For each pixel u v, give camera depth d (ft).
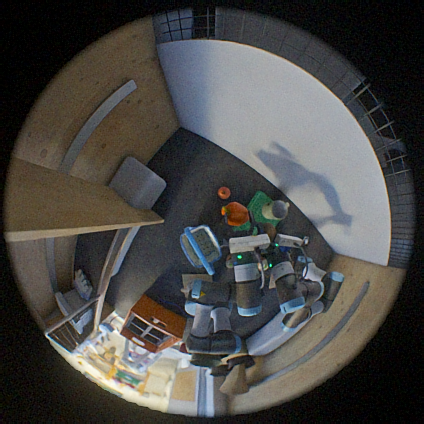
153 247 2.072
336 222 1.336
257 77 0.519
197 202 2.104
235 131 1.487
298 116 0.657
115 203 1.137
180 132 2.158
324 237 2.054
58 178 0.424
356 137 0.292
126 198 1.446
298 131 0.811
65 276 0.900
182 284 2.046
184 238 1.870
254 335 1.866
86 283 0.982
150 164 2.130
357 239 0.971
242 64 0.437
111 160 1.285
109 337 3.512
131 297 2.019
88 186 0.857
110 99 0.571
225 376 1.092
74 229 0.395
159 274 2.052
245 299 0.729
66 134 0.386
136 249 2.068
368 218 0.583
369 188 0.422
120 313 1.983
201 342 0.672
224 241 1.068
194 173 2.123
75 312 0.342
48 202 0.248
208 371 1.343
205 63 0.540
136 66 0.423
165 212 2.097
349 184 0.693
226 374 1.110
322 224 1.779
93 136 0.757
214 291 0.962
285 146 1.134
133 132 1.308
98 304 0.862
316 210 1.647
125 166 1.464
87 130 0.607
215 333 0.840
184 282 2.013
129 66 0.362
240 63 0.433
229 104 1.045
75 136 0.518
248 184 2.118
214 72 0.642
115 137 1.085
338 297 1.101
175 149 2.142
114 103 0.659
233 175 2.124
